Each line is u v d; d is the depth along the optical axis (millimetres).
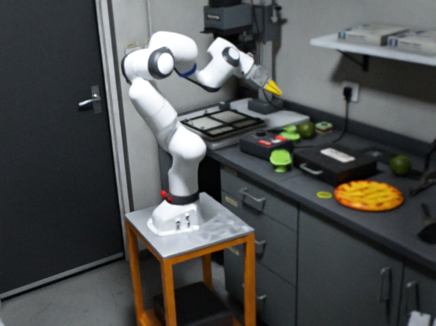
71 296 3138
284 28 2798
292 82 2847
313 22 2614
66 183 3097
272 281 2449
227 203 2618
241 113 2846
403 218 1860
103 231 3293
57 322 2945
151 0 2879
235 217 2246
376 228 1826
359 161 2140
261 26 2706
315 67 2677
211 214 2293
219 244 2120
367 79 2419
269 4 2696
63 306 3064
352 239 1941
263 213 2388
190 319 2337
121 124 3096
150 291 3084
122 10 2835
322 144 2329
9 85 2798
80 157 3079
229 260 2737
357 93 2478
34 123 2913
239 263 2660
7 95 2810
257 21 2688
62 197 3115
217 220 2243
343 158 2181
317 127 2623
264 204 2355
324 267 2113
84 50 2892
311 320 2270
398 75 2274
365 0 2324
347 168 2099
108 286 3178
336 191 2047
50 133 2965
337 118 2613
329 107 2662
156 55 1917
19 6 2694
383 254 1831
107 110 3031
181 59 2050
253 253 2185
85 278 3280
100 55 2922
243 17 2597
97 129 3066
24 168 2971
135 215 2370
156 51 1928
